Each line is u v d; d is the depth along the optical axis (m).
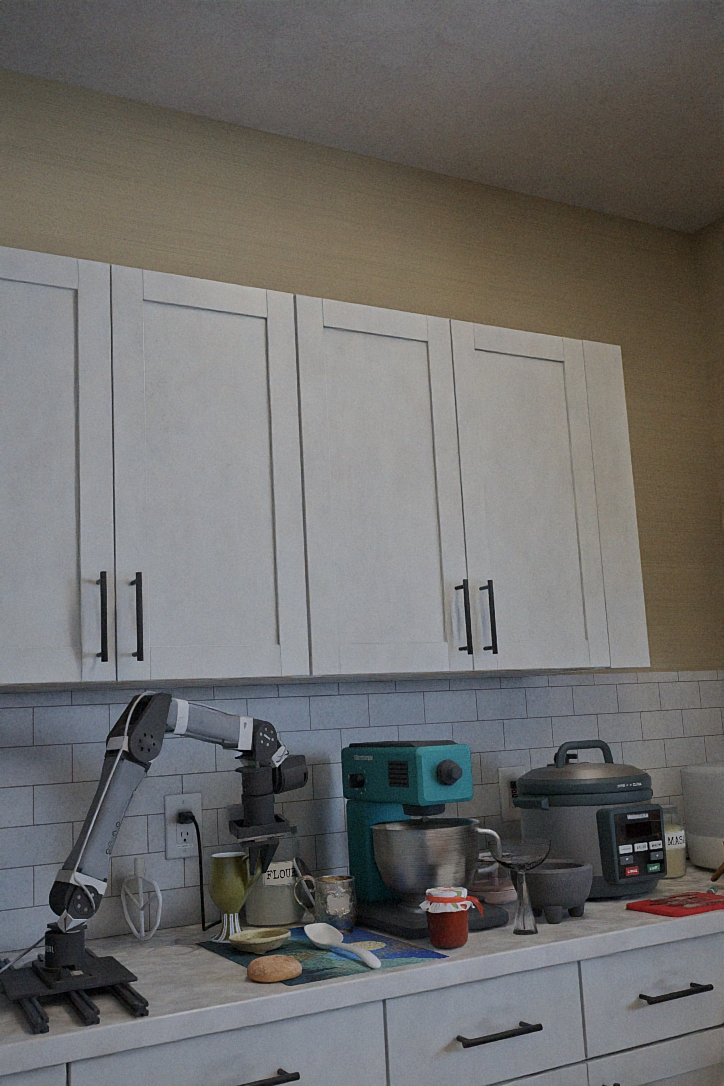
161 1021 1.505
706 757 2.949
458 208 2.850
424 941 1.913
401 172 2.777
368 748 2.171
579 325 2.994
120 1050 1.473
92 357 1.938
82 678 1.836
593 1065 1.866
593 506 2.465
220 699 2.293
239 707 2.311
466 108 2.541
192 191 2.471
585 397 2.508
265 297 2.134
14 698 2.089
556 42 2.307
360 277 2.660
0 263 1.885
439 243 2.799
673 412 3.119
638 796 2.259
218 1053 1.554
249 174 2.553
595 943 1.889
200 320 2.065
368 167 2.728
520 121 2.609
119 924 2.115
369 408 2.220
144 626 1.903
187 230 2.448
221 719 1.910
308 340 2.166
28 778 2.077
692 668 2.989
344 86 2.427
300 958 1.821
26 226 2.265
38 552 1.842
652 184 2.960
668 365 3.141
